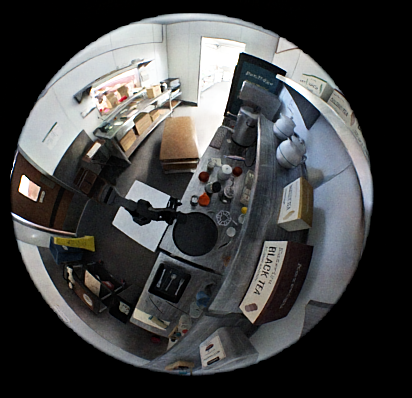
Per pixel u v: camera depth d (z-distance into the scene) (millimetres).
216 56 3097
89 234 1576
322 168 242
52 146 597
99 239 1569
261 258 252
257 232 294
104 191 491
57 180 896
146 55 944
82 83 448
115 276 1355
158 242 819
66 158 973
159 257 817
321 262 131
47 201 737
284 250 180
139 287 1322
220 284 252
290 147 301
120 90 1214
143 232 840
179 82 2185
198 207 931
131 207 477
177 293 704
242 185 1010
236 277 249
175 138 1789
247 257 269
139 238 821
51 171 727
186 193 970
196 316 531
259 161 384
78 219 1589
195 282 749
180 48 1071
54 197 901
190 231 859
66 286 433
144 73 1370
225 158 1110
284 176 368
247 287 234
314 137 285
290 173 376
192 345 146
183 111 2810
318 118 215
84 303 449
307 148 355
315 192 276
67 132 783
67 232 1281
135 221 859
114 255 1500
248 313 151
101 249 1507
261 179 356
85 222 1650
